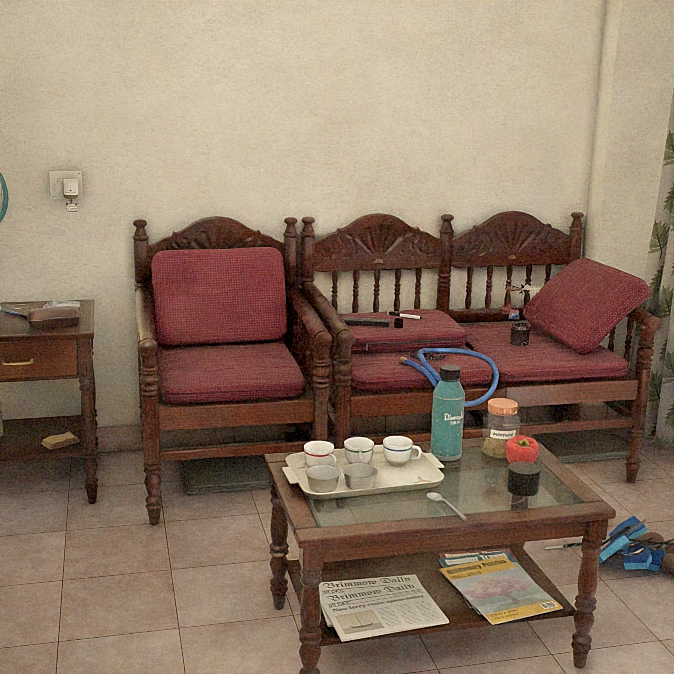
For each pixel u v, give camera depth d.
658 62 3.599
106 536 2.996
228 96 3.382
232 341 3.374
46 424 3.400
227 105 3.390
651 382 3.697
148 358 2.905
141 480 3.392
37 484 3.344
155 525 3.072
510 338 3.484
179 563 2.846
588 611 2.332
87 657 2.396
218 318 3.360
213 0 3.283
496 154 3.668
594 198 3.754
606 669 2.391
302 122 3.466
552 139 3.704
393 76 3.496
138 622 2.548
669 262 3.560
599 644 2.493
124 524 3.074
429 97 3.548
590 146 3.747
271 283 3.416
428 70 3.519
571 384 3.279
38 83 3.229
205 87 3.356
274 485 2.381
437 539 2.197
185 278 3.357
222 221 3.434
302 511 2.220
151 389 2.932
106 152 3.340
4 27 3.158
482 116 3.614
